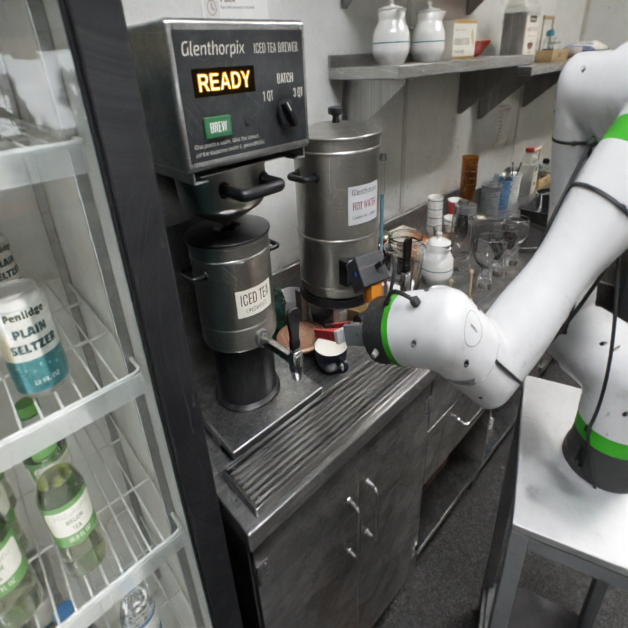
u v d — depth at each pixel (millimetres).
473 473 1831
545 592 1572
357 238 1064
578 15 2733
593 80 672
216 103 638
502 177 2324
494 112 2257
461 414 1440
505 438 2201
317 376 1109
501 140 2406
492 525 1804
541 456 897
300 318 1266
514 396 2220
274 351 853
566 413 997
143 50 620
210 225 876
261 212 1321
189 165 635
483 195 2204
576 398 1038
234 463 846
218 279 819
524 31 1862
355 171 994
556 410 1007
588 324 825
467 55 1605
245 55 651
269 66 687
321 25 1291
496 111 2270
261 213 1322
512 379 636
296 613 988
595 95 658
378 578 1299
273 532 833
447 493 1755
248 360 918
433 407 1246
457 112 1982
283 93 720
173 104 601
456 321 558
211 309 854
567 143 748
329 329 827
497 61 1551
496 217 2076
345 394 1040
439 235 1452
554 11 2457
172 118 616
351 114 1440
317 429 918
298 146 778
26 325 507
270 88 699
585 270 599
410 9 1557
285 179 1354
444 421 1342
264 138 717
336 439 892
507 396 653
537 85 2396
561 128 752
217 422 938
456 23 1514
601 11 2740
